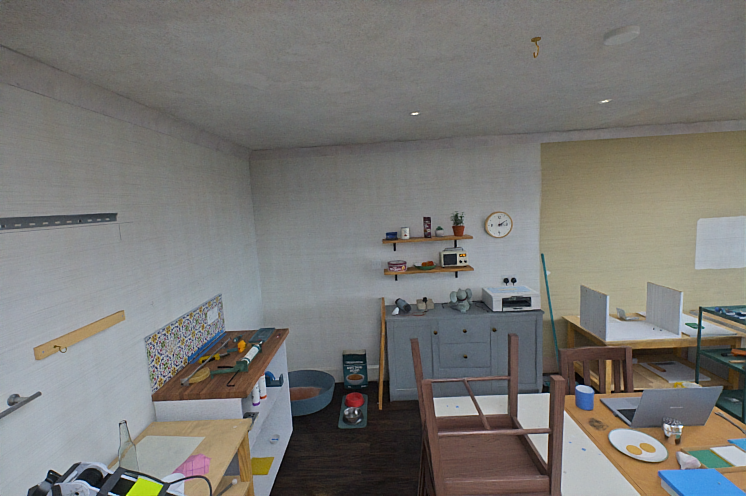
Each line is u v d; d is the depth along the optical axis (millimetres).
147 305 1820
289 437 2675
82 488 830
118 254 1636
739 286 3433
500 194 3389
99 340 1499
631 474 1340
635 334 2919
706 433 1536
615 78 1771
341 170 3401
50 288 1289
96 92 1494
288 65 1370
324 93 1742
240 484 1722
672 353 3528
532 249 3443
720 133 3272
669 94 2148
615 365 2057
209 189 2573
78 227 1424
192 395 1800
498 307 3111
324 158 3392
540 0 1009
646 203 3363
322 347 3616
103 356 1516
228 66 1346
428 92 1825
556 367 3576
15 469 1135
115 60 1238
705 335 2840
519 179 3367
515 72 1598
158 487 904
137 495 864
